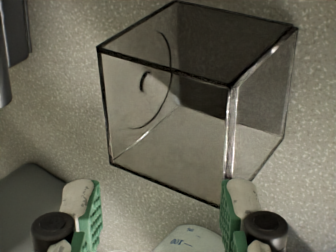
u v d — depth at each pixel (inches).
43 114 17.49
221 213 7.74
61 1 14.21
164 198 16.18
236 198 7.13
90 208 6.98
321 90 11.19
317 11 10.33
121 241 18.90
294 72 11.33
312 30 10.60
